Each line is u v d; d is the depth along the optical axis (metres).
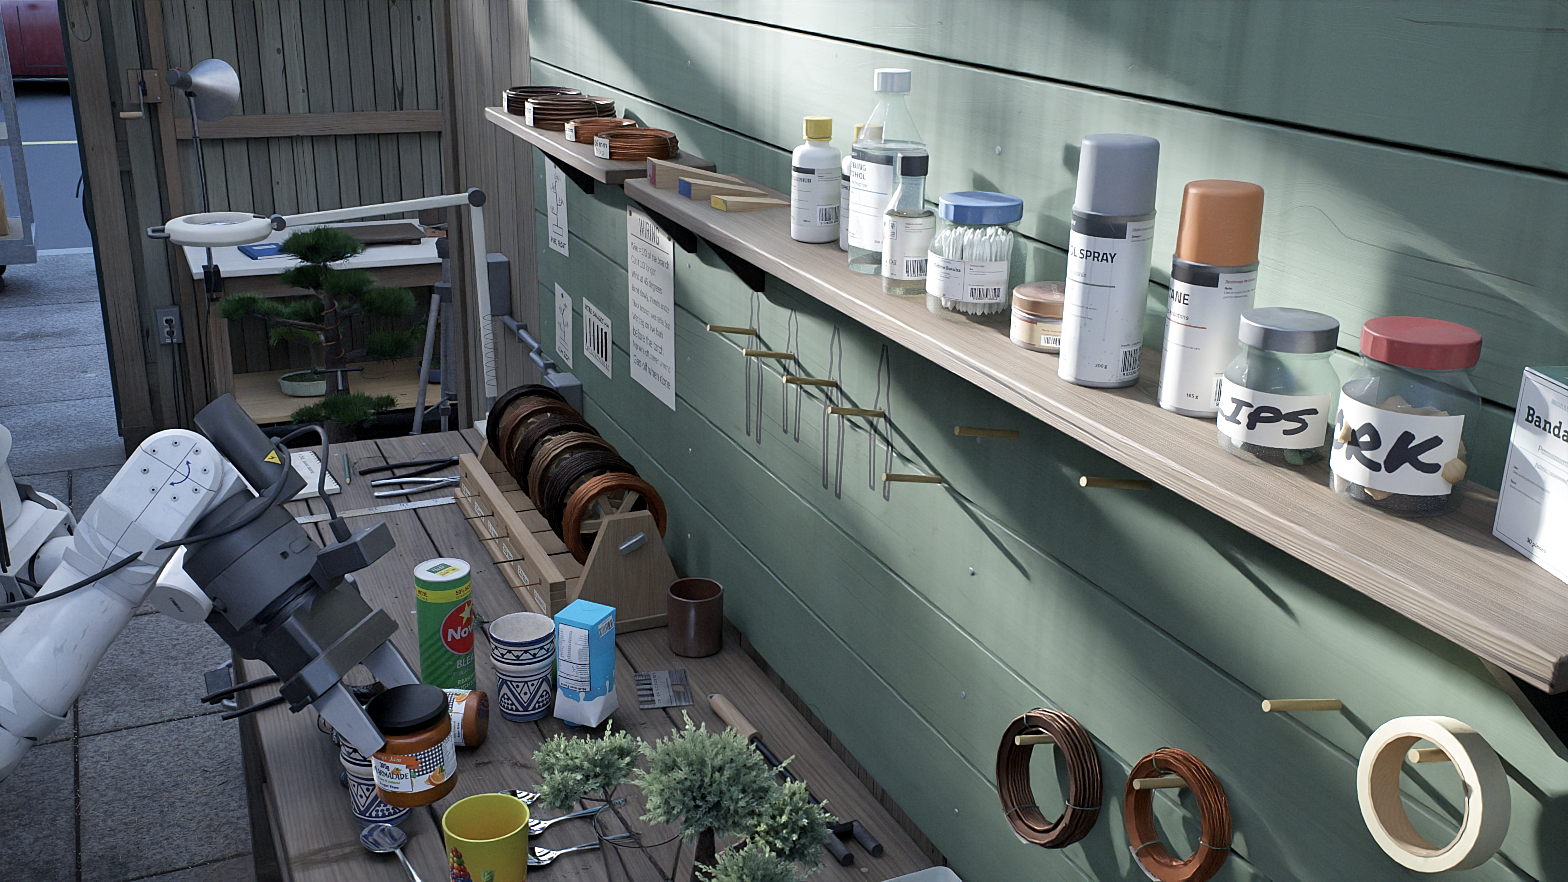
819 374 1.739
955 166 1.408
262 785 2.818
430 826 1.642
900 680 1.643
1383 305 0.956
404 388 4.989
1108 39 1.177
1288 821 1.097
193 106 4.279
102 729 3.475
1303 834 1.084
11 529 1.688
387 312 3.061
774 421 1.877
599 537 2.025
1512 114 0.855
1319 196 0.995
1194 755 1.187
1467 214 0.890
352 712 1.180
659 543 2.057
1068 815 1.291
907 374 1.543
